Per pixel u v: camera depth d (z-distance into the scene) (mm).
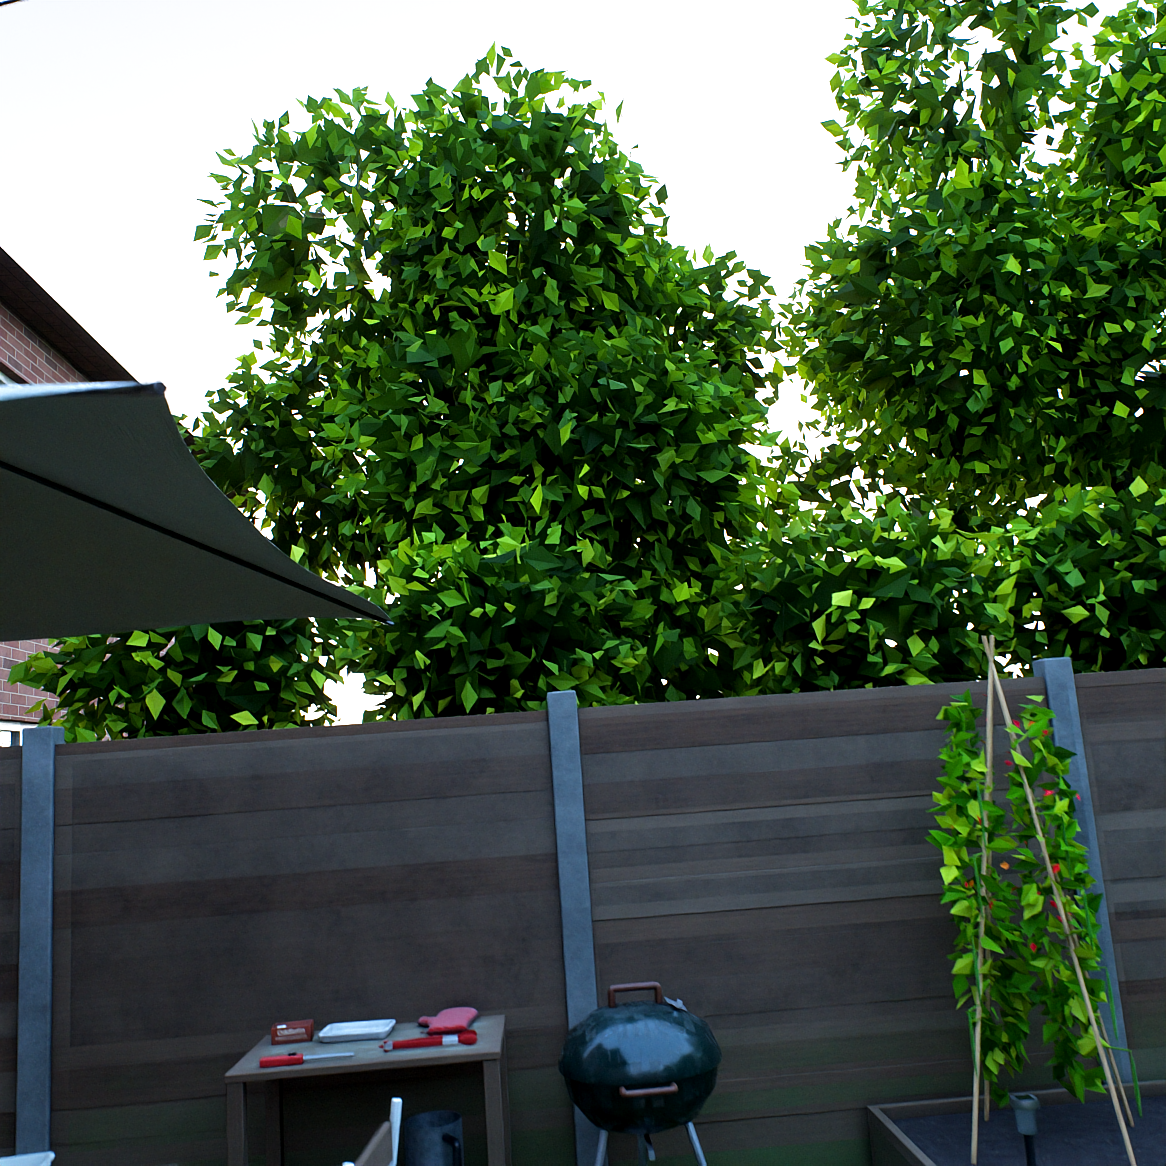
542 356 5183
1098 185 6450
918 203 5993
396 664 4365
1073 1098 3595
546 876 3689
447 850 3688
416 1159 3182
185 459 1444
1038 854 3779
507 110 6381
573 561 4527
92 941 3588
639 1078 3013
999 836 3786
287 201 6382
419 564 4416
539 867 3693
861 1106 3615
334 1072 3053
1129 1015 3705
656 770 3766
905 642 4429
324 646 4656
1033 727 3336
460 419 5408
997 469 6415
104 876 3623
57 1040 3535
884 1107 3563
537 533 4962
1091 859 3767
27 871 3598
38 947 3561
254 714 4395
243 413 6954
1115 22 6380
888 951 3703
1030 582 4573
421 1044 3169
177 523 2406
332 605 2821
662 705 3803
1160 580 4480
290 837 3674
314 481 6768
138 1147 3495
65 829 3644
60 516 2425
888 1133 3365
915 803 3790
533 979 3634
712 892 3706
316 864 3661
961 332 6163
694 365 5568
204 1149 3503
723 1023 3640
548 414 5420
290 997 3589
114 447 1522
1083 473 6282
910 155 6540
